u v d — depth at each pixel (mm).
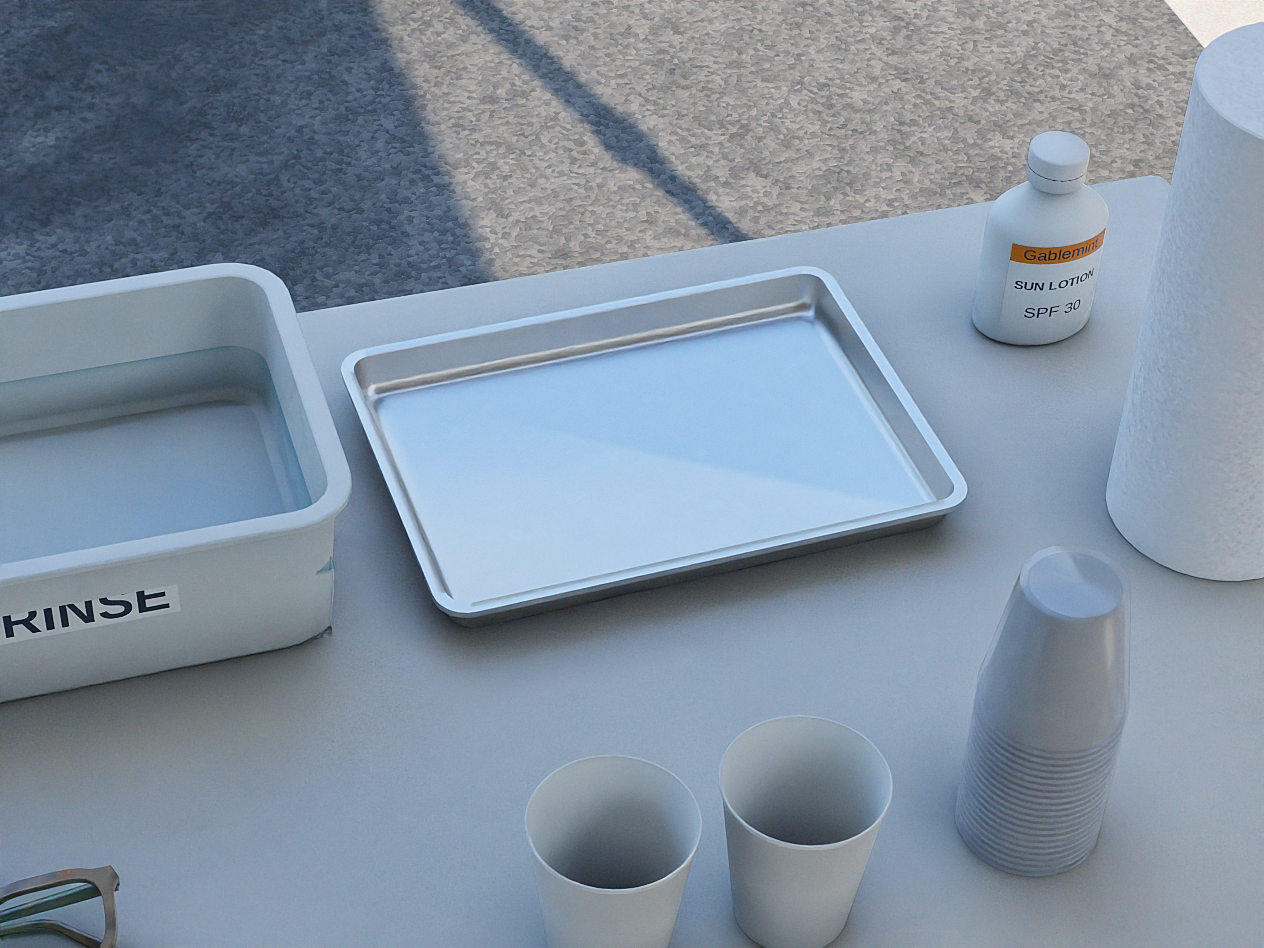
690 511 1437
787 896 1180
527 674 1343
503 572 1396
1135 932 1235
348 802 1276
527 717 1321
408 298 1568
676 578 1387
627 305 1530
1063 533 1436
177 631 1312
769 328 1557
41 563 1248
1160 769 1311
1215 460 1359
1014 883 1254
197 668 1338
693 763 1303
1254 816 1290
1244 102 1253
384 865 1248
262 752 1298
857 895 1245
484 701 1328
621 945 1161
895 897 1245
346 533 1415
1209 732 1331
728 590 1394
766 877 1175
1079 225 1503
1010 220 1503
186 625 1311
